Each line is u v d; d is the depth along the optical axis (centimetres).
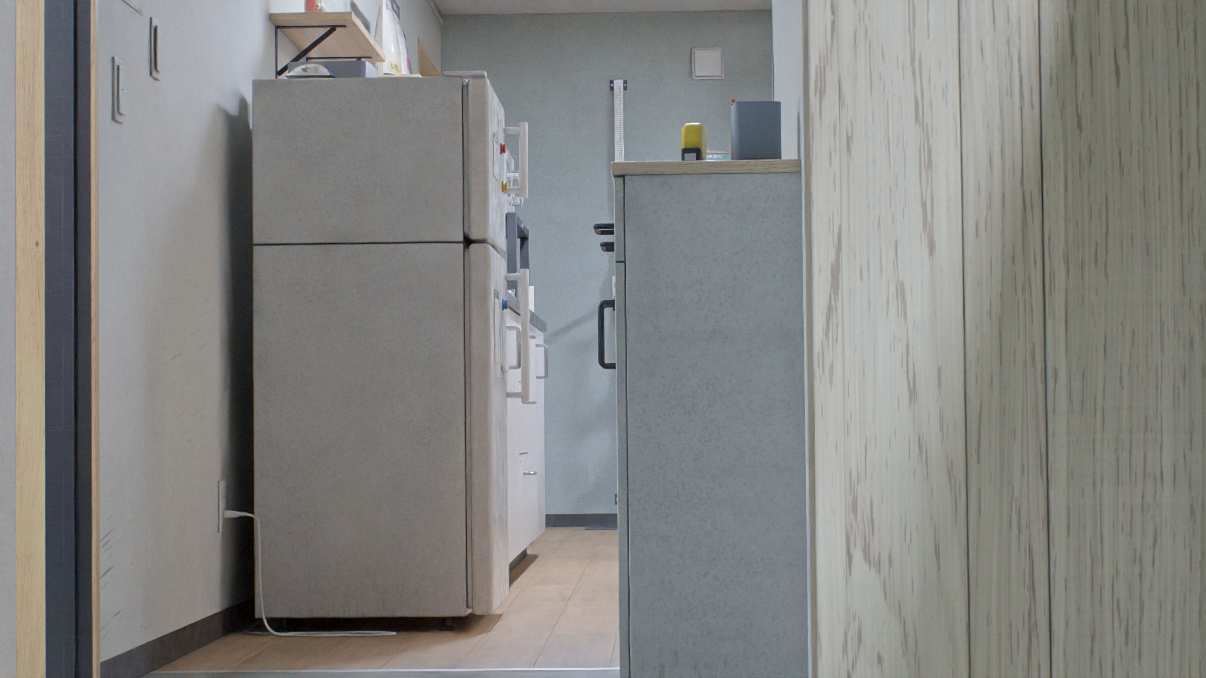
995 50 78.9
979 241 78.6
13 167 406.2
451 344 526.7
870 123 78.9
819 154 78.9
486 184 528.0
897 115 78.9
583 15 1055.7
